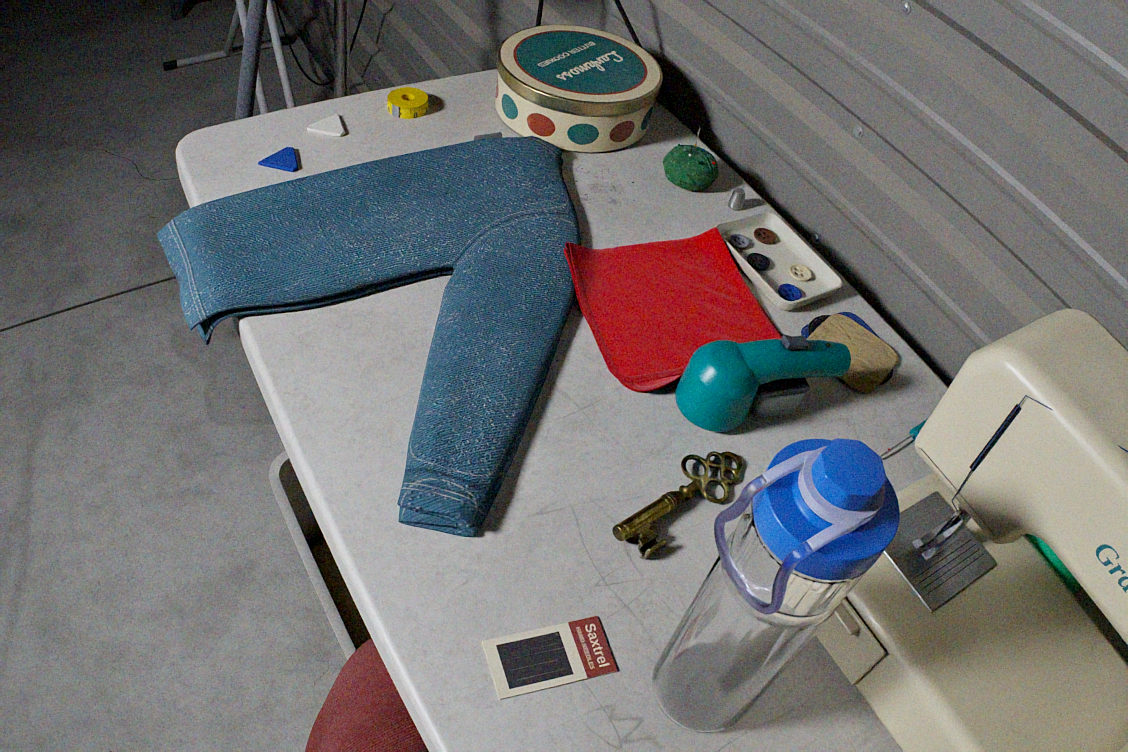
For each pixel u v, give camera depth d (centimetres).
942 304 83.6
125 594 133.2
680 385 75.1
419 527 65.4
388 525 65.4
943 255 81.8
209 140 94.9
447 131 100.7
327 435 70.1
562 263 85.1
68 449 149.9
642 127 102.7
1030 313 75.3
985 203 75.2
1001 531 48.7
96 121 219.1
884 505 41.4
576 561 65.4
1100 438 41.5
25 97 224.9
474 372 74.0
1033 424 44.6
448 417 70.5
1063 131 67.0
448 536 65.4
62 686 120.5
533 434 72.9
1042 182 68.9
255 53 113.0
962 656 54.4
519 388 73.8
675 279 87.4
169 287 180.5
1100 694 52.9
